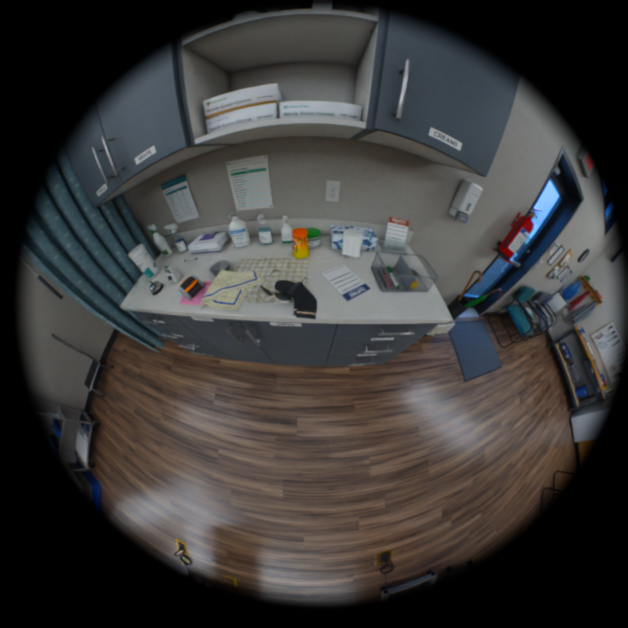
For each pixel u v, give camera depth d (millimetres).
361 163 517
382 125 214
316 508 521
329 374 1216
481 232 694
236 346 822
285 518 442
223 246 735
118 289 477
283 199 672
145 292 521
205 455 670
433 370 1225
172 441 652
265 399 1051
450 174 468
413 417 971
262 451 790
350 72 165
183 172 440
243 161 478
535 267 782
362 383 1174
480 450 634
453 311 1258
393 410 1023
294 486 636
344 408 1045
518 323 1088
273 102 192
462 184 472
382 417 993
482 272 999
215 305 499
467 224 678
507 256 644
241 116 209
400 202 660
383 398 1091
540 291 1101
